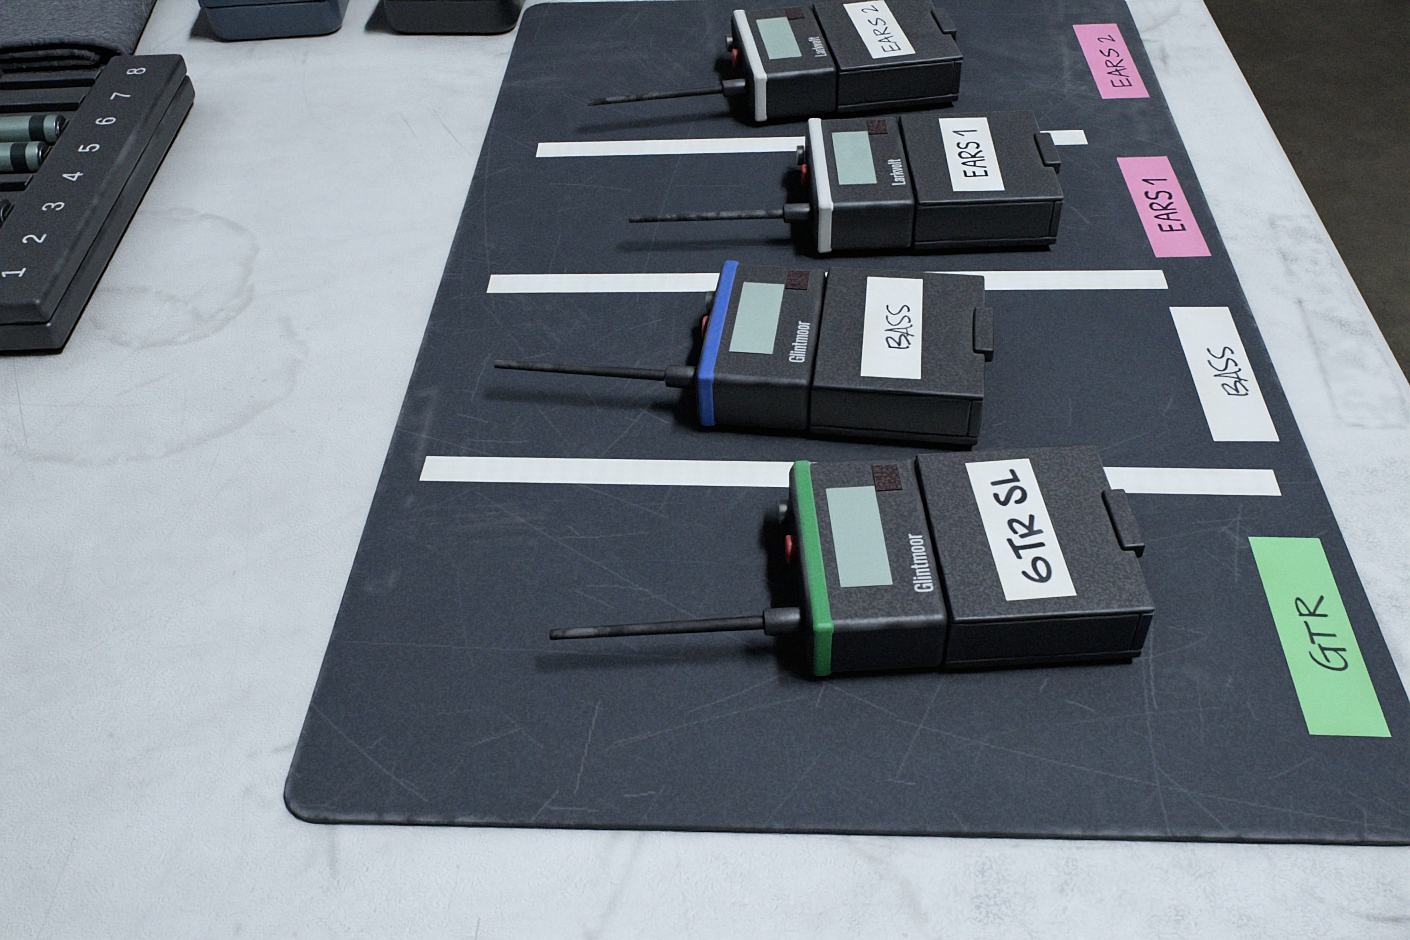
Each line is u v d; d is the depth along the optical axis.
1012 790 0.361
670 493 0.448
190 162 0.619
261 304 0.538
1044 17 0.682
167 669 0.406
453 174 0.603
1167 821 0.353
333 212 0.584
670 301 0.524
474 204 0.579
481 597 0.418
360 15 0.722
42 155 0.579
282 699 0.397
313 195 0.595
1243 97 0.623
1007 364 0.488
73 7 0.698
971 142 0.548
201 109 0.655
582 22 0.699
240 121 0.645
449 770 0.373
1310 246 0.538
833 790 0.364
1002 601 0.375
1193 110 0.617
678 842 0.357
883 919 0.340
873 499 0.405
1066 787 0.361
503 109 0.637
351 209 0.585
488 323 0.518
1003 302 0.515
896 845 0.354
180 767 0.381
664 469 0.456
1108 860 0.349
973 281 0.481
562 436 0.470
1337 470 0.447
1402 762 0.363
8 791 0.377
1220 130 0.603
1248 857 0.348
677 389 0.486
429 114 0.642
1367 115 2.002
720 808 0.361
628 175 0.591
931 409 0.444
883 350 0.455
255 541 0.444
